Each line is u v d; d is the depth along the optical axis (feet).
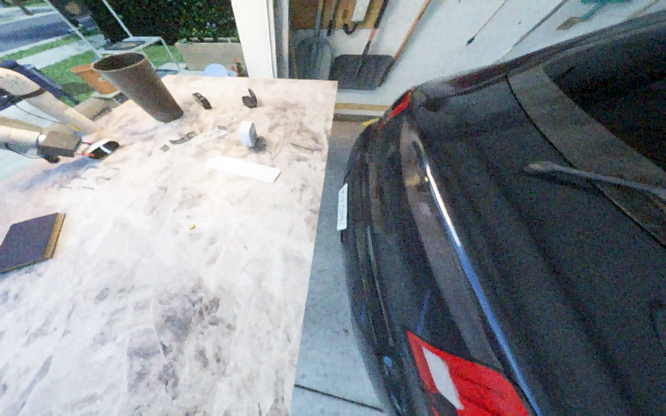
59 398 1.029
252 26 3.421
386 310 1.493
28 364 1.125
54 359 1.134
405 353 1.276
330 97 3.056
